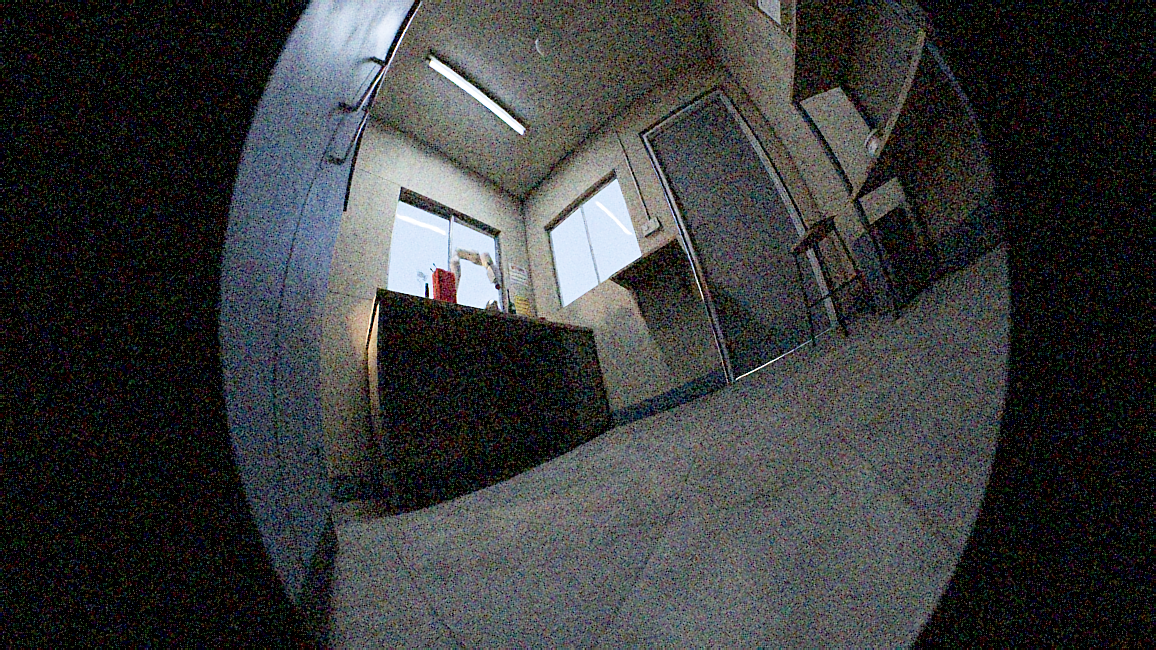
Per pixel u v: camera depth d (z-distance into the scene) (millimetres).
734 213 1751
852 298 1179
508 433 1787
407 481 953
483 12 986
